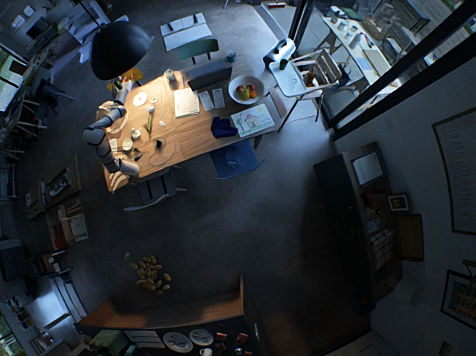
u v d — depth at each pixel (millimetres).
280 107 1809
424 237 969
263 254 2039
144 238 2042
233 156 1634
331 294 2006
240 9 2247
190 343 1078
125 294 1993
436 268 812
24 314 1725
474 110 334
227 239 2047
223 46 2189
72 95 2162
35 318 1857
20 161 2098
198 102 1364
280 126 2014
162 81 1377
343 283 2014
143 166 1336
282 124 1958
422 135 819
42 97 1548
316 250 2041
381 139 1267
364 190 1300
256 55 2179
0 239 1685
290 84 1365
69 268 1997
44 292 1942
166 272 2020
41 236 2018
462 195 561
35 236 2014
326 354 1860
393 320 1370
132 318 1696
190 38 2158
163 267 2024
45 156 2101
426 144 807
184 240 2044
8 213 2025
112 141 1347
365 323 1966
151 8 2273
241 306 1267
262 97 1367
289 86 1364
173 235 2047
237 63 1386
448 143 608
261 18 2232
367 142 1470
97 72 531
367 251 1286
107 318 1634
